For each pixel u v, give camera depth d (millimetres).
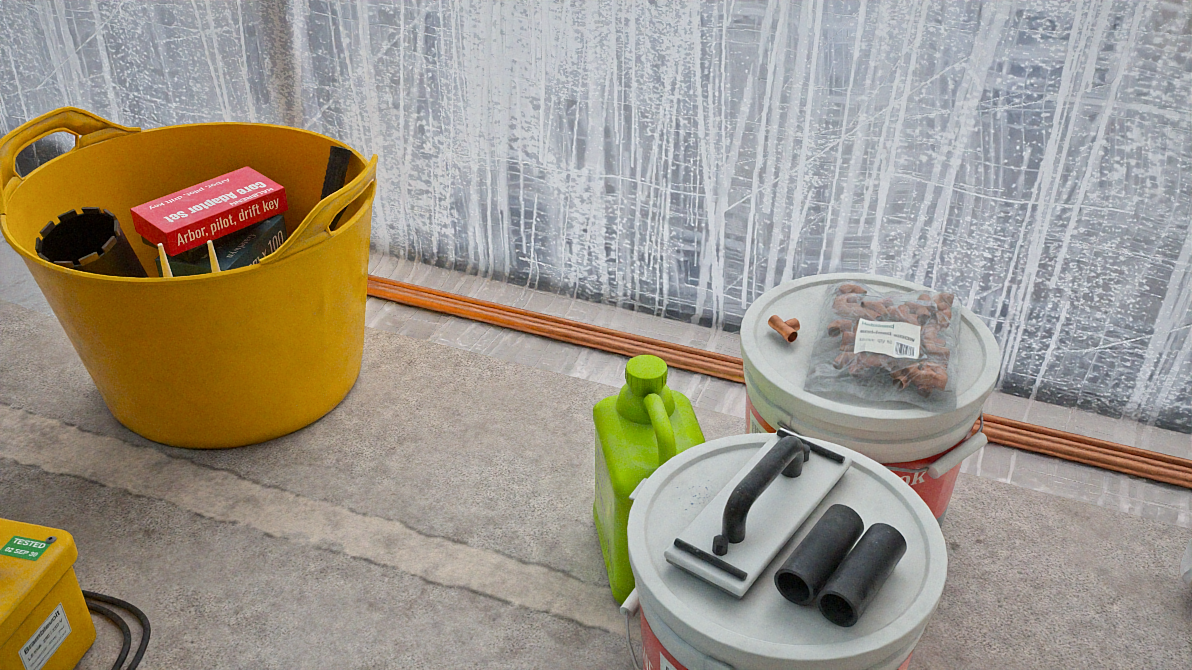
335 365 1760
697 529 1168
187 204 1747
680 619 1093
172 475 1697
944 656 1428
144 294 1529
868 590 1082
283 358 1663
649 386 1434
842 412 1350
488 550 1572
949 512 1636
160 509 1639
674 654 1154
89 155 1823
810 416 1389
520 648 1435
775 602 1117
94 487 1676
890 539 1126
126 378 1655
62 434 1774
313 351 1695
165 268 1607
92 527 1610
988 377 1406
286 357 1665
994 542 1588
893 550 1121
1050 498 1660
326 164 1874
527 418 1806
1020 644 1444
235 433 1718
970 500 1656
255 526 1611
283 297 1594
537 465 1715
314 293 1630
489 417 1808
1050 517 1628
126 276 1609
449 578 1531
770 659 1058
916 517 1209
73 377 1892
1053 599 1505
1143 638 1453
